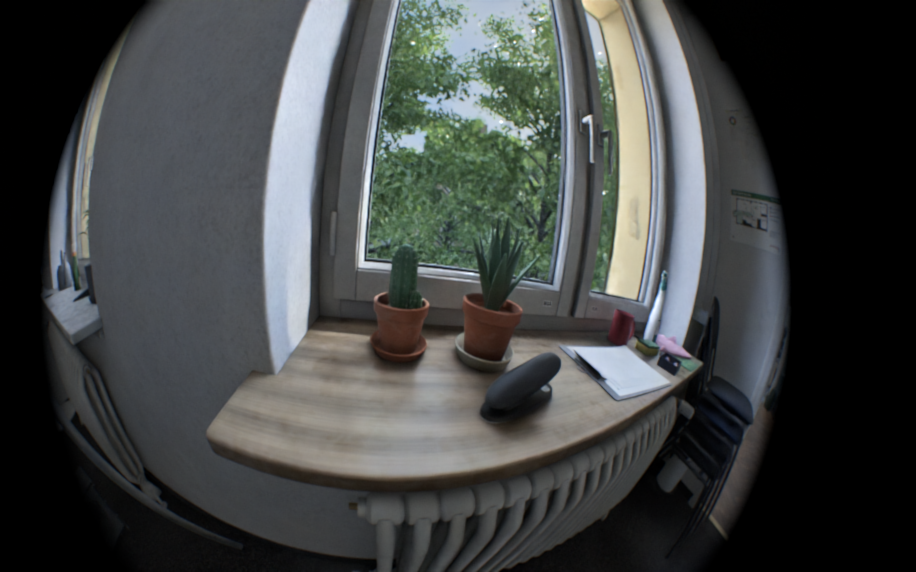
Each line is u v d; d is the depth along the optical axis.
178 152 0.170
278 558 0.430
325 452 0.189
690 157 0.347
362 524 0.422
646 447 0.358
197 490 0.367
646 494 0.559
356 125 0.393
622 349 0.481
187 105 0.150
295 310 0.367
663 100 0.383
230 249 0.230
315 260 0.464
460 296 0.520
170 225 0.198
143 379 0.248
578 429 0.233
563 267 0.543
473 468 0.193
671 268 0.569
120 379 0.231
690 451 0.340
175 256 0.213
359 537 0.448
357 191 0.433
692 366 0.354
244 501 0.377
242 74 0.163
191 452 0.317
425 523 0.251
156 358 0.245
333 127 0.404
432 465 0.195
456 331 0.525
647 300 0.663
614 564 0.324
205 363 0.265
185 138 0.167
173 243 0.207
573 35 0.332
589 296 0.582
